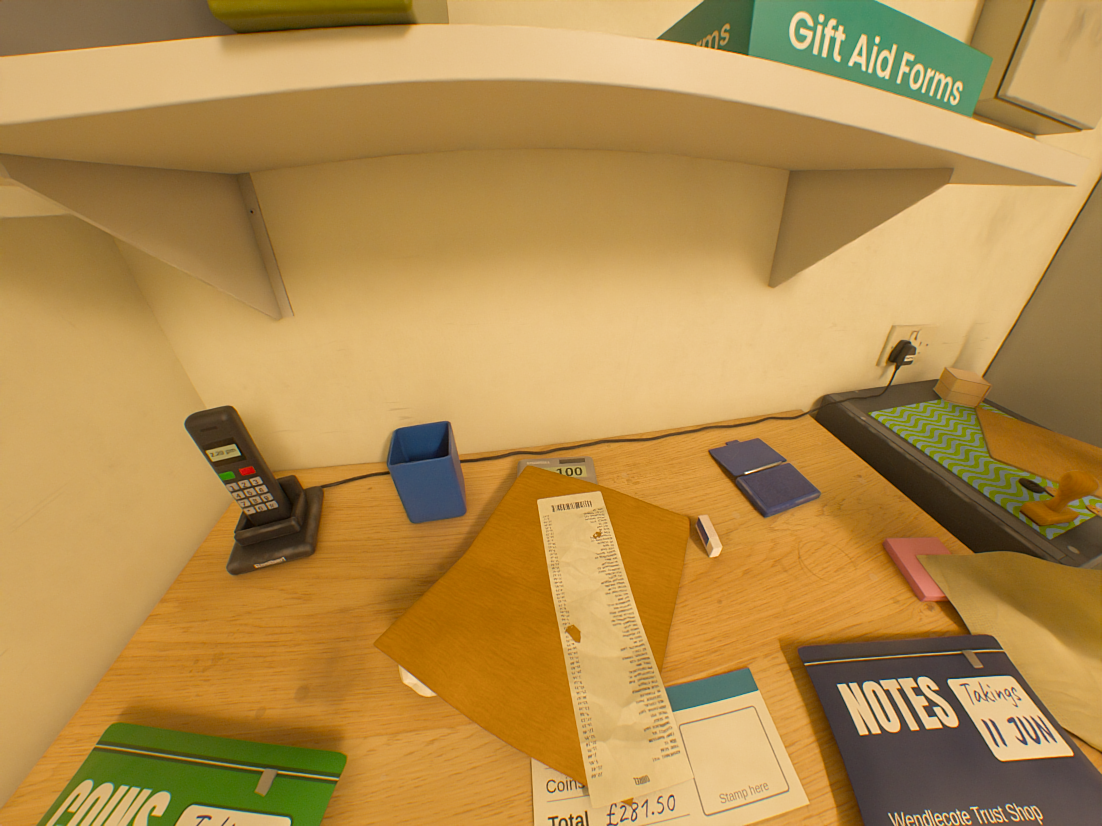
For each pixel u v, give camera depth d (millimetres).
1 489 186
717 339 505
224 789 161
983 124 172
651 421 559
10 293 199
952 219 472
